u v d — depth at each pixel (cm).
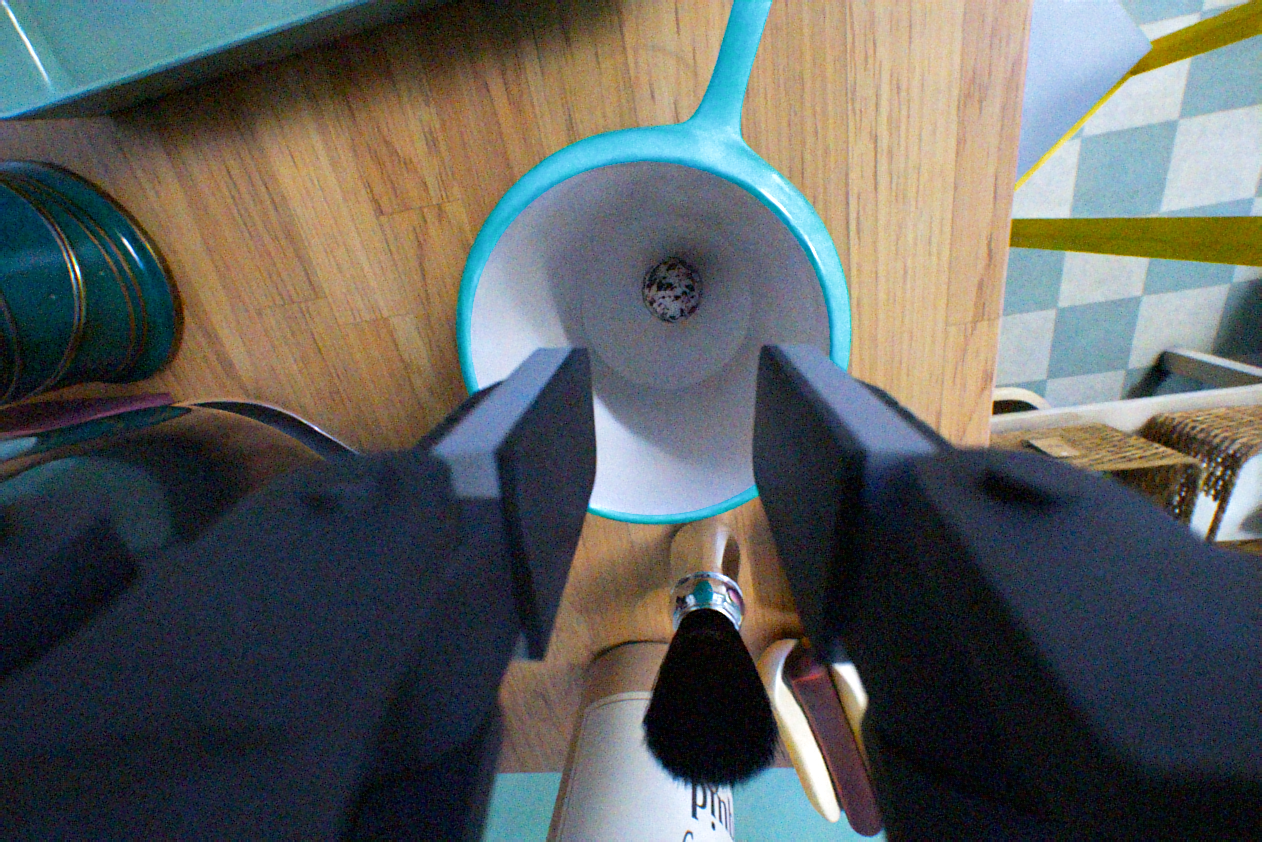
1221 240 43.5
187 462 14.4
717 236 19.6
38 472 12.3
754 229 16.0
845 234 20.8
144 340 24.1
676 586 23.3
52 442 13.6
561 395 5.3
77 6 19.5
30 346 19.7
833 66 18.5
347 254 22.9
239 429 16.5
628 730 25.2
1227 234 43.4
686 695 17.3
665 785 22.8
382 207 22.0
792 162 19.9
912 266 21.0
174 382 26.5
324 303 24.0
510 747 36.5
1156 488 77.8
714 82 11.6
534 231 14.9
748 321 20.7
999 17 17.5
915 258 20.9
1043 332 106.5
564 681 33.2
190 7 19.2
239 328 24.9
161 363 25.5
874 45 18.1
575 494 6.0
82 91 17.9
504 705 34.7
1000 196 19.7
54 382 21.5
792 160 19.8
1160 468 82.1
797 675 24.8
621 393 21.2
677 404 21.0
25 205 20.1
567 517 5.5
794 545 5.1
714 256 20.3
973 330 21.8
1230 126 89.5
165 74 18.0
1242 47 85.0
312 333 24.7
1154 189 94.4
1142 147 91.9
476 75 19.6
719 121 11.8
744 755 16.7
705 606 21.4
